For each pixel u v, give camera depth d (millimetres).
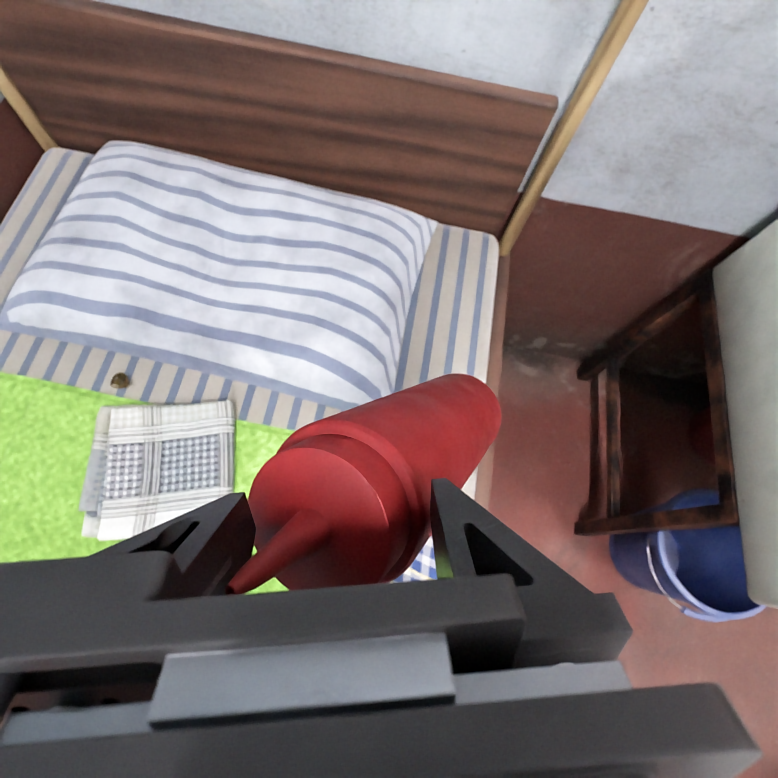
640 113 621
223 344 570
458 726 53
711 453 1180
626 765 51
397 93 603
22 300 578
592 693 56
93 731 61
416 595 67
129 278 579
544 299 1056
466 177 711
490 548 106
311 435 137
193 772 50
